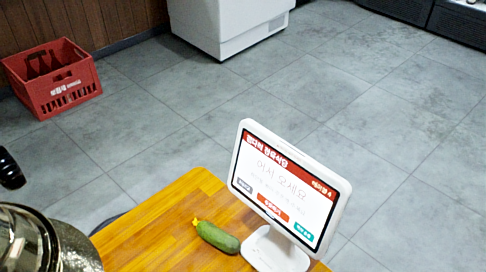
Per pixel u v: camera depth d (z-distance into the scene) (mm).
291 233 880
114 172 2243
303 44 3289
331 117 2619
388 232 1987
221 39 2908
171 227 1140
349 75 2972
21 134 2456
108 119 2570
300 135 2488
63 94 2560
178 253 1081
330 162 2323
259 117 2609
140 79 2895
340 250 1908
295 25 3521
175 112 2632
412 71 3017
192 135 2473
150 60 3079
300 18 3616
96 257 490
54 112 2574
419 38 3373
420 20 3429
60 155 2333
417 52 3213
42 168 2259
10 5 2456
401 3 3474
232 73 2974
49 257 410
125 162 2299
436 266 1860
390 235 1975
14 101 2686
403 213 2072
